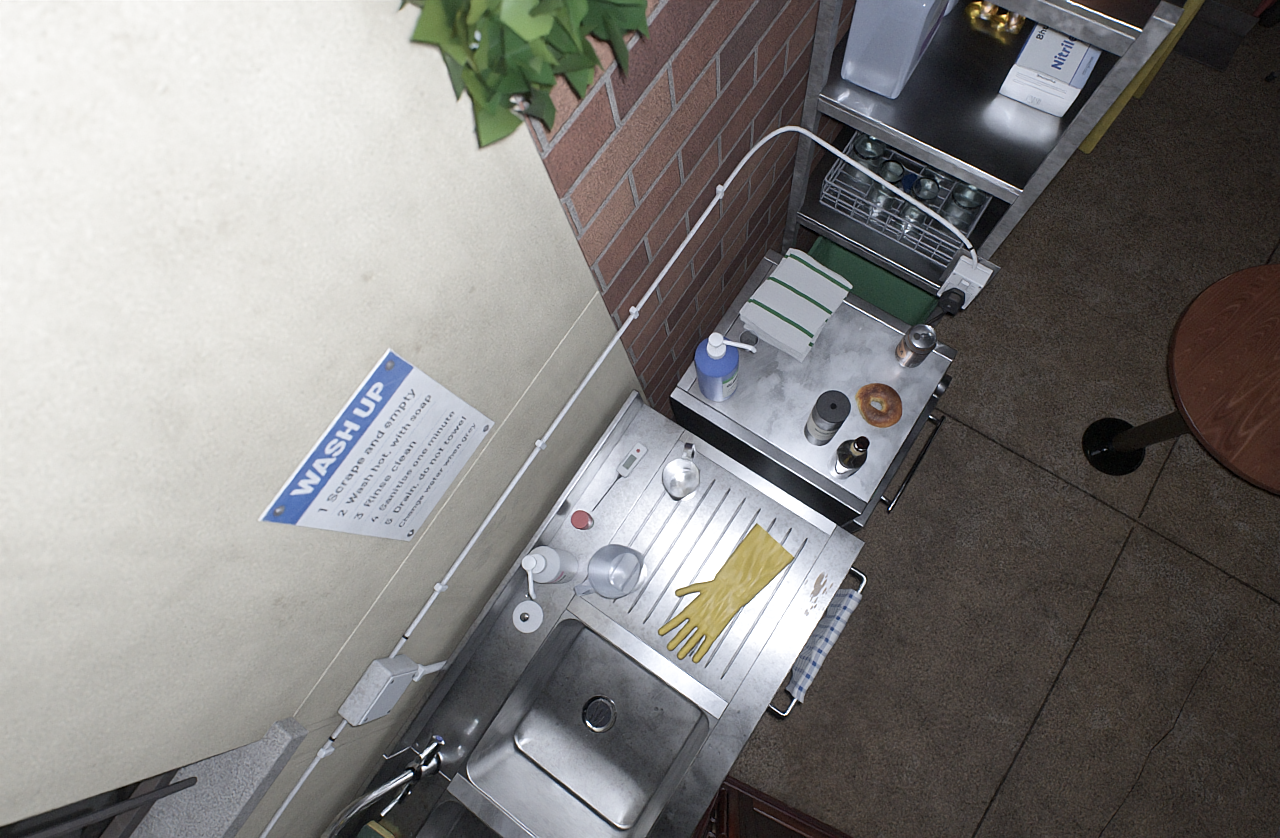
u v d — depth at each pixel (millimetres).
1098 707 2017
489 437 941
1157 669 2029
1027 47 1052
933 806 1990
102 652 529
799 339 1371
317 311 532
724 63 941
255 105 399
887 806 2001
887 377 1388
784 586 1330
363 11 427
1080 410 2248
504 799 1298
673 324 1432
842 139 1546
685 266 1288
